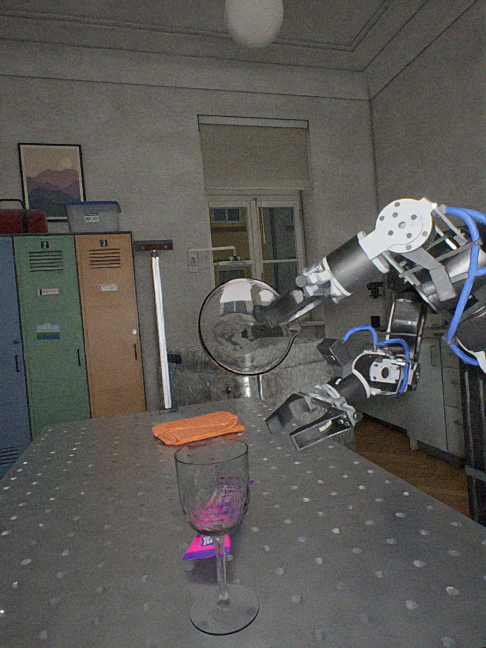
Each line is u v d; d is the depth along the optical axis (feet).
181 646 1.237
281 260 13.911
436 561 1.538
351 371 2.143
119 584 1.555
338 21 10.553
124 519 2.068
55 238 9.517
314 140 13.133
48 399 9.482
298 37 11.047
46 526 2.061
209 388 5.490
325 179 13.238
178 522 1.992
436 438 9.026
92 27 9.990
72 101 11.203
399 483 2.220
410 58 11.598
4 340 9.245
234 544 1.762
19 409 9.329
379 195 13.619
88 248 9.719
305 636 1.236
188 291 12.059
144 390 10.133
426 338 9.062
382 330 11.671
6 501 2.407
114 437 3.582
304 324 12.992
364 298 13.625
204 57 11.548
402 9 10.308
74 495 2.414
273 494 2.212
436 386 8.887
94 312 9.757
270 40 6.817
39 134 10.984
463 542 1.642
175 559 1.687
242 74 12.280
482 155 9.639
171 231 11.924
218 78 12.175
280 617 1.321
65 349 9.587
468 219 1.378
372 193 13.701
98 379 9.783
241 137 12.600
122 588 1.530
